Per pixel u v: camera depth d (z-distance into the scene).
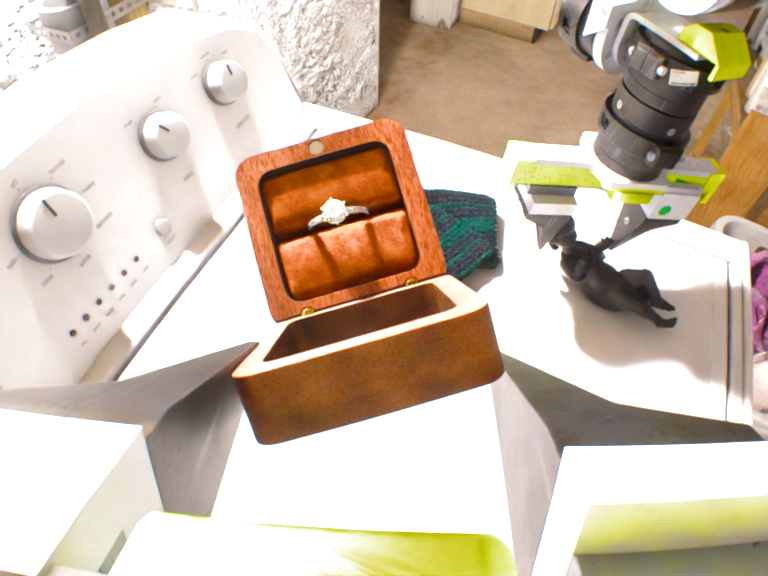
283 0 1.357
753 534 0.061
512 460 0.099
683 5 0.239
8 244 0.325
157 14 0.481
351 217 0.172
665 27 0.276
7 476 0.057
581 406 0.087
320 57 1.664
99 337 0.397
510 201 0.520
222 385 0.104
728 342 0.434
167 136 0.412
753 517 0.060
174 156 0.430
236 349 0.121
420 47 2.626
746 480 0.061
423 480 0.351
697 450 0.067
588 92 2.443
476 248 0.454
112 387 0.087
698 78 0.266
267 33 1.354
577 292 0.454
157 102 0.422
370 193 0.164
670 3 0.245
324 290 0.163
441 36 2.713
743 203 1.651
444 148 0.568
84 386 0.086
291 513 0.333
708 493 0.059
